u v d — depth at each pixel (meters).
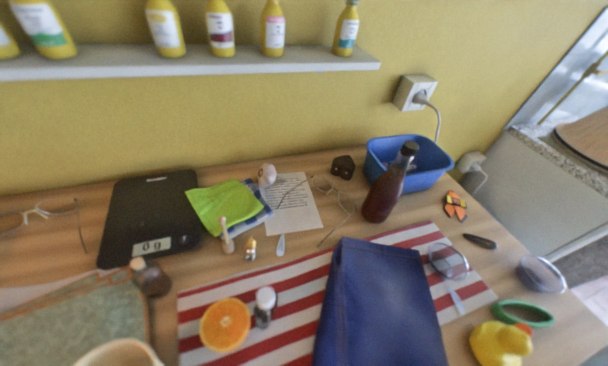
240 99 0.517
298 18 0.443
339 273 0.434
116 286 0.387
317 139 0.681
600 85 1.005
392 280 0.450
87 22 0.352
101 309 0.357
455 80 0.700
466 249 0.526
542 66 0.793
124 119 0.465
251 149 0.625
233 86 0.492
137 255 0.418
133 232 0.447
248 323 0.350
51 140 0.448
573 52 0.783
